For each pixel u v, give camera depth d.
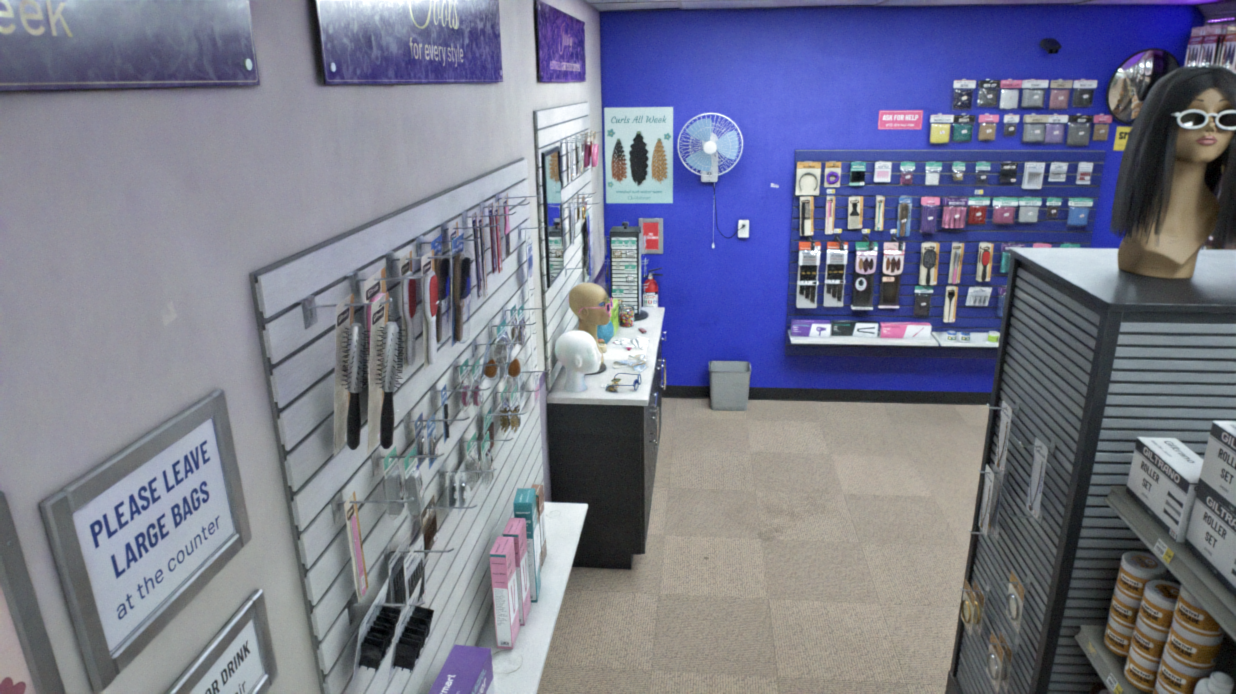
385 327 1.325
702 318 5.640
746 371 5.684
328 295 1.414
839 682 3.051
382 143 1.685
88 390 0.876
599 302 3.703
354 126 1.547
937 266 5.264
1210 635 1.428
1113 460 1.759
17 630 0.772
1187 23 4.740
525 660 2.346
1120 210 1.860
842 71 5.035
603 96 5.232
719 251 5.479
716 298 5.585
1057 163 5.030
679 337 5.703
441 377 2.052
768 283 5.514
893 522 4.157
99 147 0.885
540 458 3.342
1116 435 1.740
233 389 1.158
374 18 1.586
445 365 2.075
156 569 0.984
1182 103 1.697
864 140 5.153
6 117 0.760
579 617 3.456
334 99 1.460
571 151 3.716
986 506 2.239
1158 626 1.556
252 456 1.211
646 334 4.397
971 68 4.951
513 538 2.377
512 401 2.555
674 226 5.456
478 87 2.393
